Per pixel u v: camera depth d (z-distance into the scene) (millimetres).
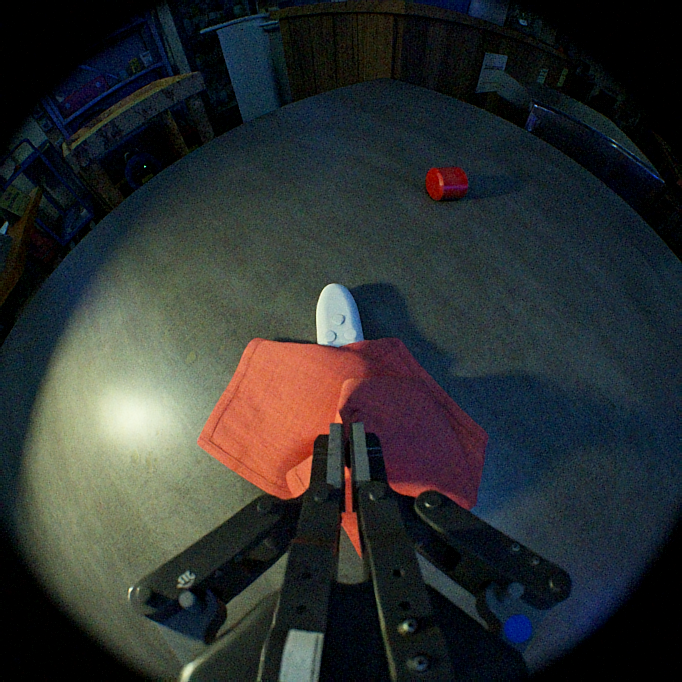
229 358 213
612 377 184
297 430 171
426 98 424
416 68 514
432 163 306
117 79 910
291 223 266
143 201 320
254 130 375
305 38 541
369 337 214
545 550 136
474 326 213
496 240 249
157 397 202
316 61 616
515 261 238
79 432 190
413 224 259
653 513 120
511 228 256
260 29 693
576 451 164
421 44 437
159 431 191
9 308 341
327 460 100
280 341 216
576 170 326
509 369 197
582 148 460
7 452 175
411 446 147
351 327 193
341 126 358
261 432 185
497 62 628
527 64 724
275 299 231
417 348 208
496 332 210
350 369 172
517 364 198
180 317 231
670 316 203
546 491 156
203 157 351
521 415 182
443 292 226
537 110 441
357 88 453
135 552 148
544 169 315
